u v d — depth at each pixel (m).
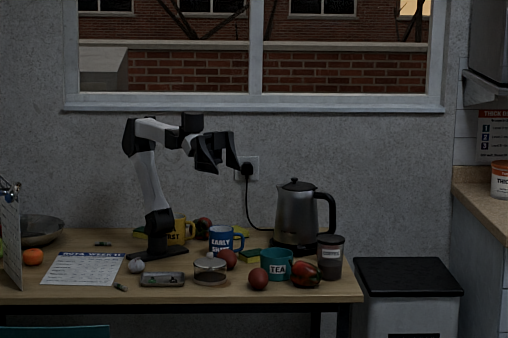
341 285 2.974
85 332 2.490
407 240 3.592
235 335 3.639
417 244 3.598
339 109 3.439
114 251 3.241
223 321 3.623
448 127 3.498
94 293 2.875
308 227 3.226
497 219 3.105
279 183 3.509
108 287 2.924
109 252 3.231
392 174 3.527
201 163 2.833
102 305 2.900
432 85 3.520
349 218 3.557
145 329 3.611
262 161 3.485
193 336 3.629
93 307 2.900
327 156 3.496
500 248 3.028
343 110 3.441
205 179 3.488
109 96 3.455
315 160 3.497
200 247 3.297
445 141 3.510
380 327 3.245
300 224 3.216
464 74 3.414
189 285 2.952
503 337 3.052
